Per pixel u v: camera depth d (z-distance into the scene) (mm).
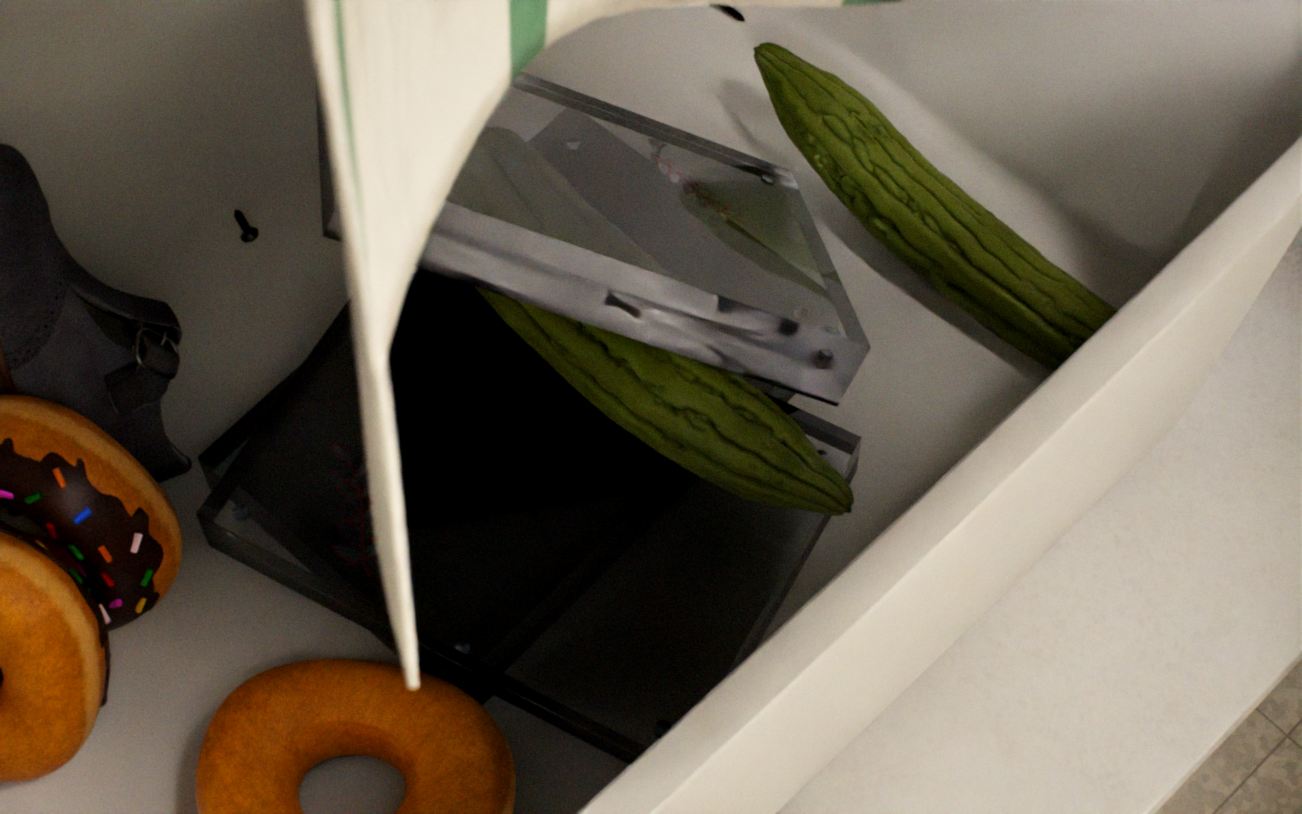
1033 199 849
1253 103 731
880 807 733
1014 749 744
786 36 892
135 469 714
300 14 815
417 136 309
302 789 732
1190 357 707
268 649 758
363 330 222
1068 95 801
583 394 738
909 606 626
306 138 860
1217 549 781
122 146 786
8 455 690
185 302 829
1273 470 797
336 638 760
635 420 721
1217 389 814
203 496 787
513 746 740
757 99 876
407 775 701
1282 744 868
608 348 725
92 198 790
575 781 734
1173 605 770
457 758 693
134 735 741
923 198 809
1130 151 793
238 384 811
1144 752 743
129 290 830
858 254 839
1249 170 748
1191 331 668
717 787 599
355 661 719
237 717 706
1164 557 780
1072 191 832
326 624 762
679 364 718
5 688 696
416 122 306
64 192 777
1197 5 724
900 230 813
